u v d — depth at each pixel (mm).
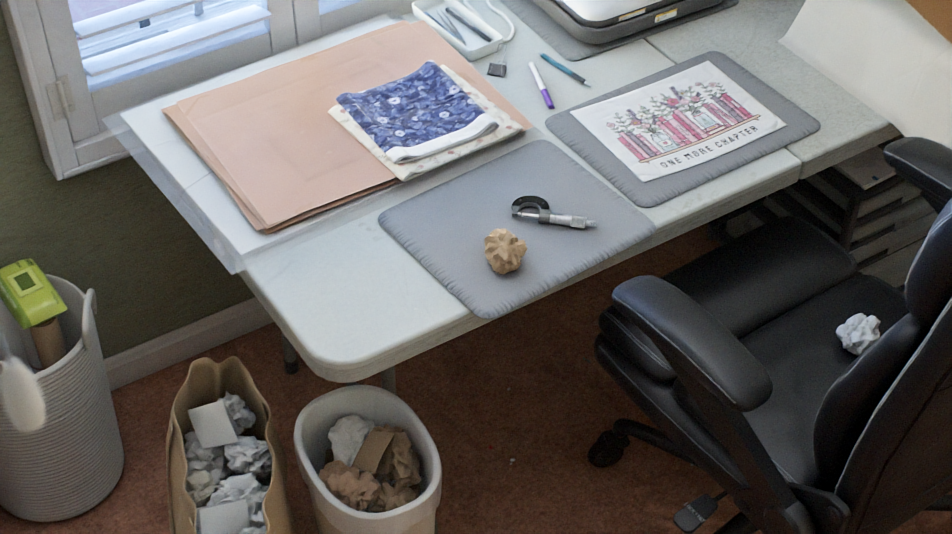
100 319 2849
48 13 2312
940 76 2387
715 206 2299
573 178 2315
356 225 2248
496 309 2092
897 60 2448
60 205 2623
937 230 1700
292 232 2219
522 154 2364
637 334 2338
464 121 2379
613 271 3232
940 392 1775
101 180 2640
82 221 2674
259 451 2347
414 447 2365
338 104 2419
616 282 3205
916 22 2446
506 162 2348
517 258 2129
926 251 1723
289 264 2181
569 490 2771
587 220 2219
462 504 2747
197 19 2657
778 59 2581
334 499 2200
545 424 2896
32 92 2373
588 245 2196
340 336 2067
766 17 2683
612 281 3208
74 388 2505
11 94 2424
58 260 2699
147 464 2824
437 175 2339
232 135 2374
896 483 1960
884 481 1928
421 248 2192
